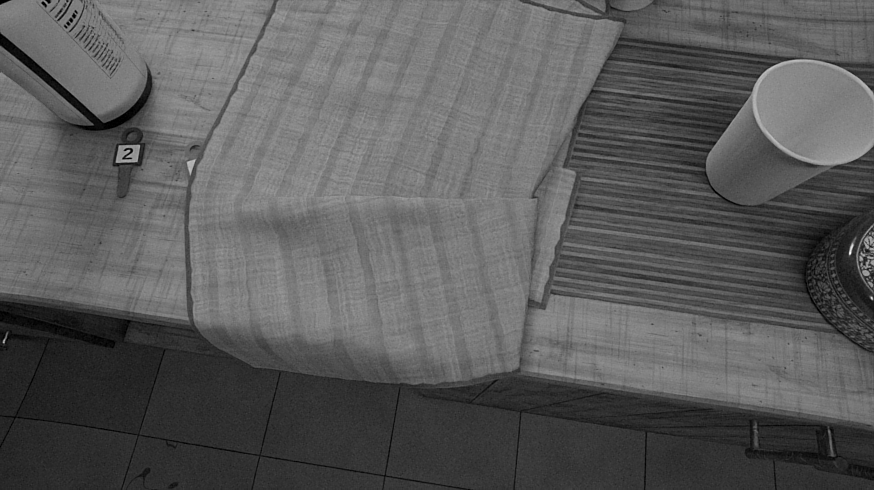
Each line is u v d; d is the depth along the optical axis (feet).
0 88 1.534
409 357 1.279
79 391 4.332
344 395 4.312
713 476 4.100
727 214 1.394
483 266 1.317
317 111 1.502
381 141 1.437
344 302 1.319
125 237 1.384
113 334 3.987
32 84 1.277
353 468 4.133
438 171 1.399
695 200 1.408
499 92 1.509
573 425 4.229
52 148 1.471
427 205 1.332
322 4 1.625
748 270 1.344
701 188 1.419
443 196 1.385
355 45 1.575
